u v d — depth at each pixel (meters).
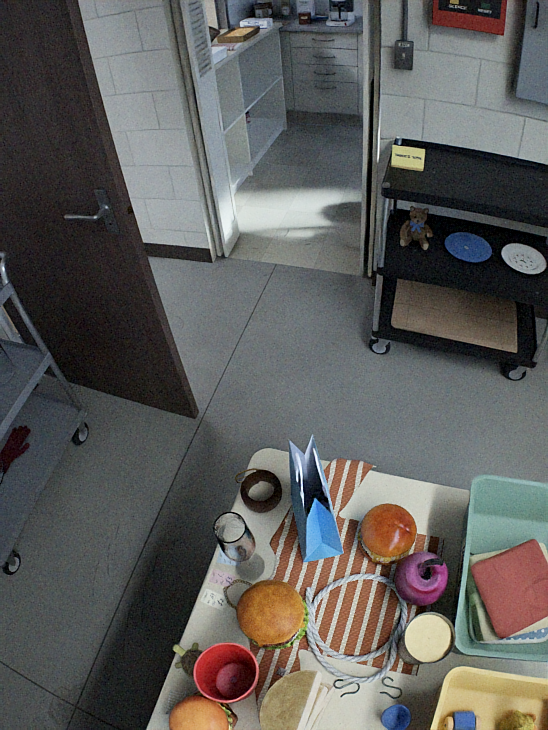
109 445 1.990
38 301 1.771
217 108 2.186
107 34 1.758
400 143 1.772
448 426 1.919
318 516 0.808
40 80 0.987
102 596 1.576
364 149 1.961
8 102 1.063
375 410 2.000
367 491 0.988
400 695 0.719
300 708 0.591
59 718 1.279
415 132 1.780
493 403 1.967
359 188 3.114
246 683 0.751
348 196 3.055
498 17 1.248
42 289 1.697
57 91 1.003
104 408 2.116
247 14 3.467
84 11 1.676
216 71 2.756
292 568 0.895
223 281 2.593
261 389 2.116
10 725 1.244
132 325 1.667
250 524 0.963
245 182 3.273
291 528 0.949
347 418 1.987
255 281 2.571
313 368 2.167
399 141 1.764
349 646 0.790
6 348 1.716
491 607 0.743
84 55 0.922
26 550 1.694
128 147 2.239
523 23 1.234
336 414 2.004
